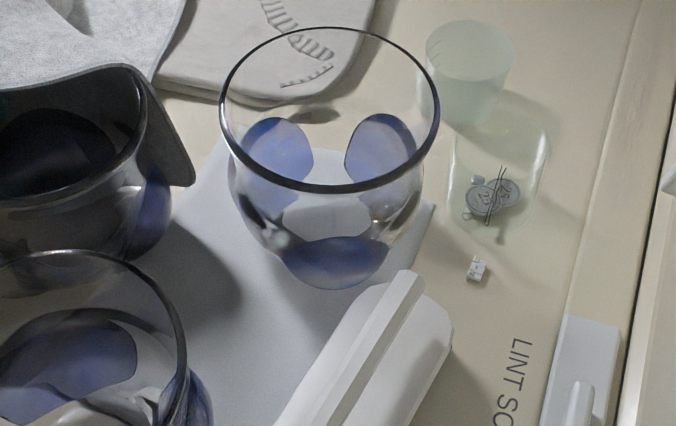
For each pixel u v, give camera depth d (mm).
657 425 484
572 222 608
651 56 698
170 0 696
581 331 552
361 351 467
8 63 519
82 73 516
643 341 544
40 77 515
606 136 654
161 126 555
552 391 529
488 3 736
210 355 550
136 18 690
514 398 534
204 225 607
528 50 704
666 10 728
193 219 610
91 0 705
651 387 510
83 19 692
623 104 670
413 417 527
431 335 516
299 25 693
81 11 697
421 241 600
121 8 695
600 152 645
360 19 699
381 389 496
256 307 570
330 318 565
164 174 589
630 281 581
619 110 667
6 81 512
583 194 622
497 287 579
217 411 529
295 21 695
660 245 584
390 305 483
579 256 593
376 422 485
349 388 455
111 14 693
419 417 527
